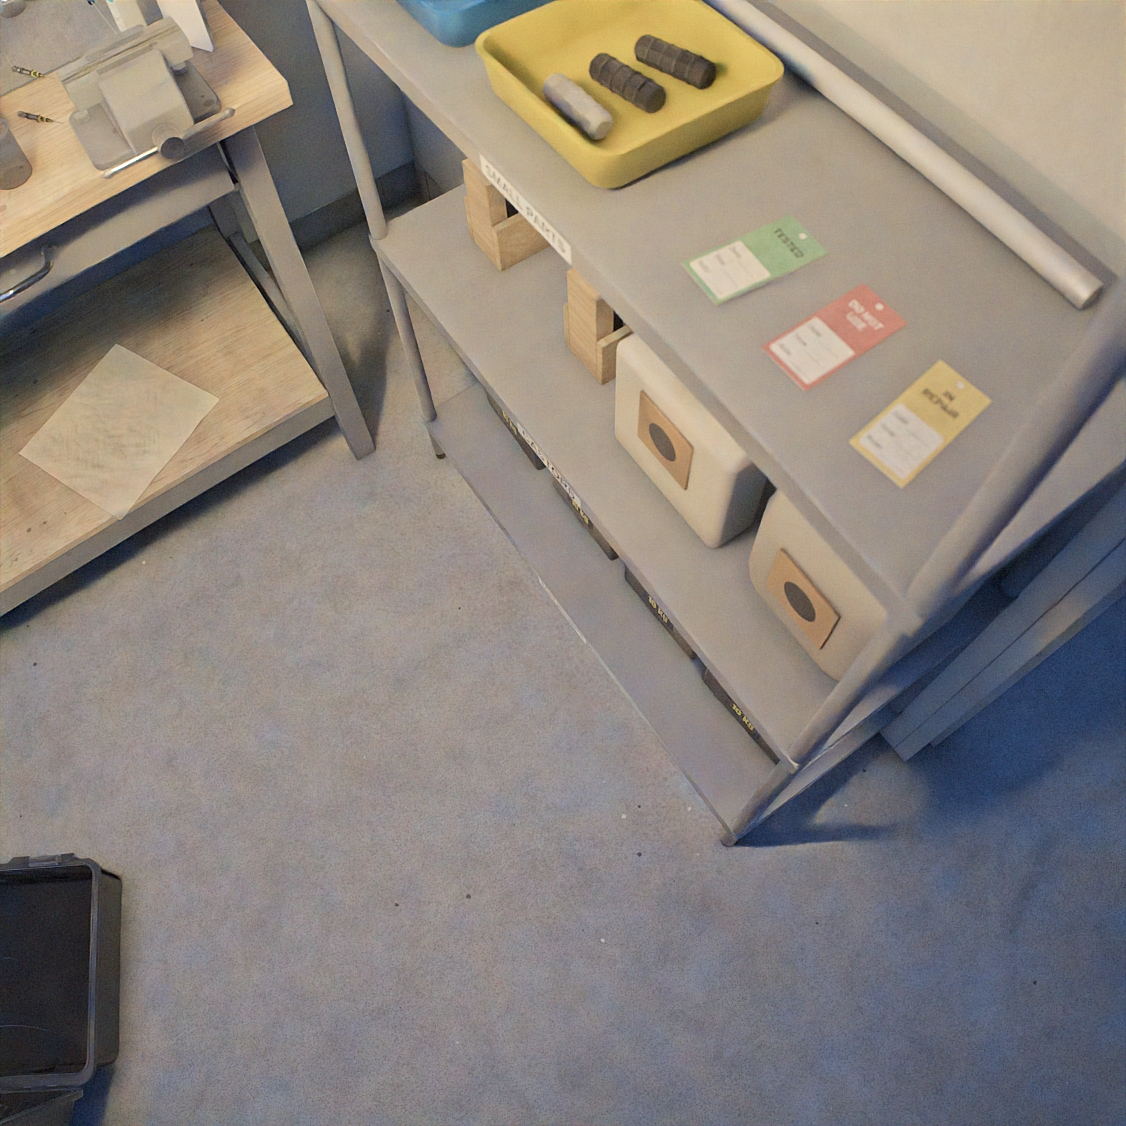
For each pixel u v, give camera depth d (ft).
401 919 4.979
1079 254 2.417
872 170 2.570
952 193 2.473
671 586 3.569
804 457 2.165
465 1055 4.660
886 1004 4.677
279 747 5.424
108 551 6.035
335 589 5.853
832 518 2.095
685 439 3.215
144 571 5.960
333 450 6.299
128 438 5.443
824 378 2.256
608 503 3.733
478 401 5.868
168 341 5.757
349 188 6.897
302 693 5.565
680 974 4.802
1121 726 5.257
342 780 5.328
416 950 4.905
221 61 3.676
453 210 4.465
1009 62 2.309
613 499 3.740
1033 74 2.267
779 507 3.018
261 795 5.302
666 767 5.294
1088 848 4.964
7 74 3.740
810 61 2.677
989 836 5.030
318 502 6.129
